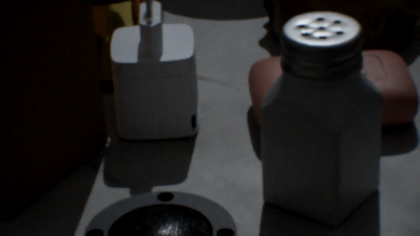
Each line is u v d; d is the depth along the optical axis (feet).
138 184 2.134
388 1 2.463
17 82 2.007
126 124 2.242
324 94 1.907
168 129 2.245
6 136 2.004
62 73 2.101
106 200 2.095
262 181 2.047
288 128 1.953
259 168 2.160
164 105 2.220
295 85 1.925
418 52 2.513
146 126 2.241
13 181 2.044
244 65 2.500
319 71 1.891
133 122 2.238
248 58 2.526
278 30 2.535
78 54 2.120
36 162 2.090
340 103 1.907
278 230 1.995
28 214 2.070
